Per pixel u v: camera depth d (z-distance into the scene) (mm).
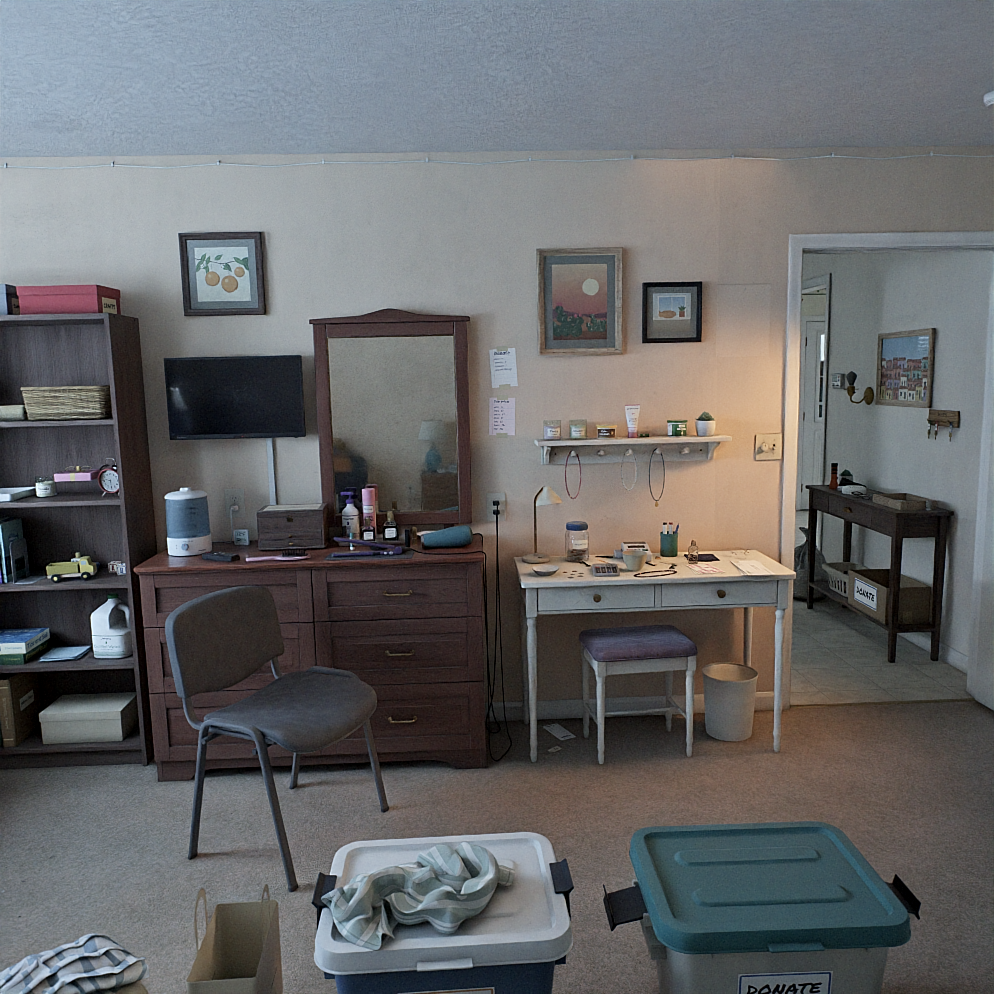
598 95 2730
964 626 4174
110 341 3111
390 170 3373
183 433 3403
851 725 3580
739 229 3465
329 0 2003
